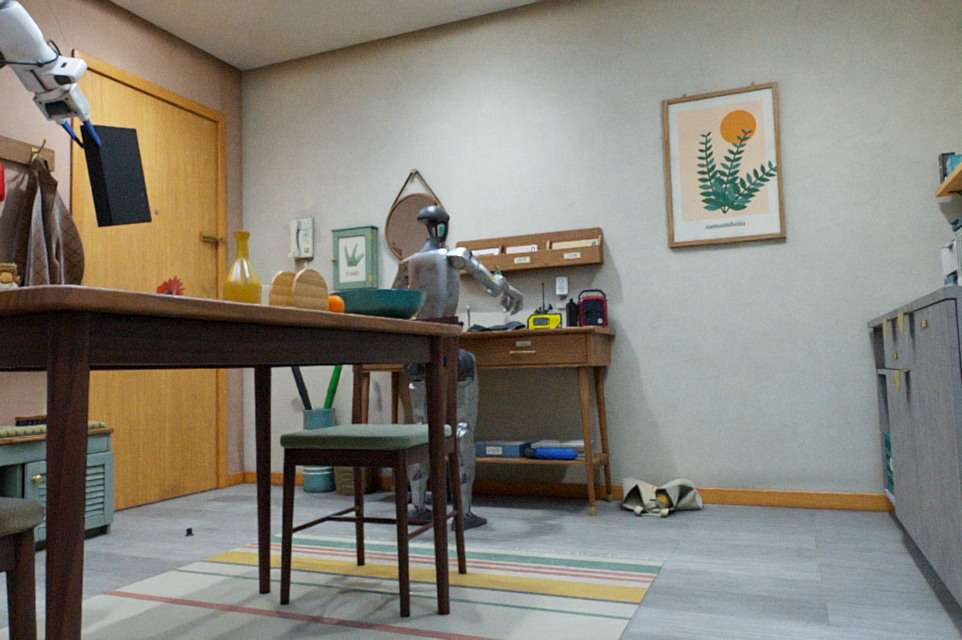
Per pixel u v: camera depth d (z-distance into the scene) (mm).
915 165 3012
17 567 988
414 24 3880
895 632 1671
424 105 3940
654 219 3421
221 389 4126
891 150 3050
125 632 1805
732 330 3257
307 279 1405
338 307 1523
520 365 3223
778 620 1770
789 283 3176
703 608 1871
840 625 1725
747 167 3259
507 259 3617
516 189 3703
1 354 983
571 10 3641
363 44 4118
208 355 1160
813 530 2688
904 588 1986
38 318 958
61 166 3294
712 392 3276
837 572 2152
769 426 3175
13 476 2679
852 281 3080
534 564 2320
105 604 2035
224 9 3664
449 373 2267
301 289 1383
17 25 1439
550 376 3577
